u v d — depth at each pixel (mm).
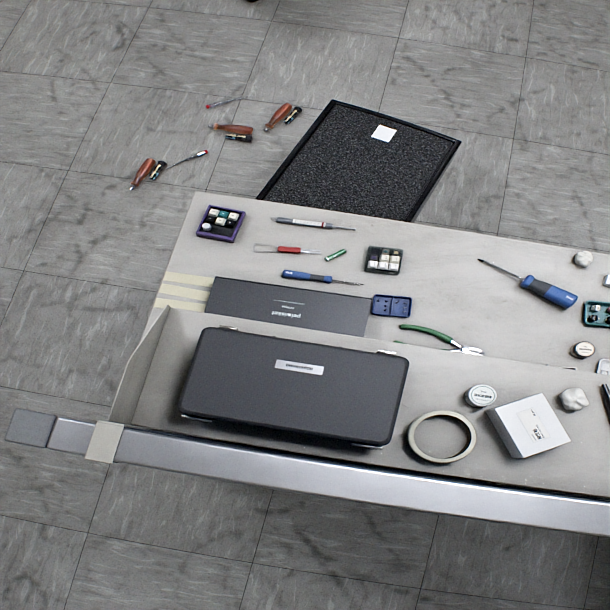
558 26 2472
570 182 2244
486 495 774
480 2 2505
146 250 2143
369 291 1336
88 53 2401
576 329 1315
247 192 2215
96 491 1896
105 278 2111
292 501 1896
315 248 1364
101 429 792
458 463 940
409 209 1812
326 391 901
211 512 1882
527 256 1364
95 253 2138
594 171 2260
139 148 2266
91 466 1920
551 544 1859
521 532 1871
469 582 1824
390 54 2410
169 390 970
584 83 2384
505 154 2276
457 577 1828
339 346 970
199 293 1330
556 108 2344
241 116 2312
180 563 1833
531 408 916
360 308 1283
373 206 1799
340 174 1828
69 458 1926
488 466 939
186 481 1910
